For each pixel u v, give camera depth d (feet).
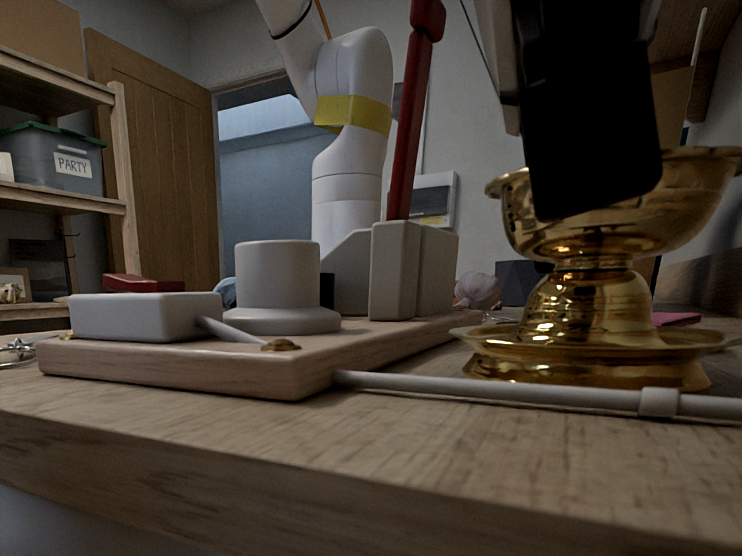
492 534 0.299
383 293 0.978
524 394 0.499
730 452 0.365
